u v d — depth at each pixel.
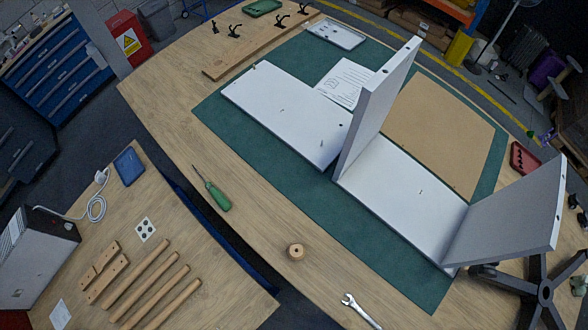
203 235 0.791
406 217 0.553
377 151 0.634
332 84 0.758
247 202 0.603
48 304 0.626
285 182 0.620
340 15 2.364
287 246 0.554
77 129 1.808
